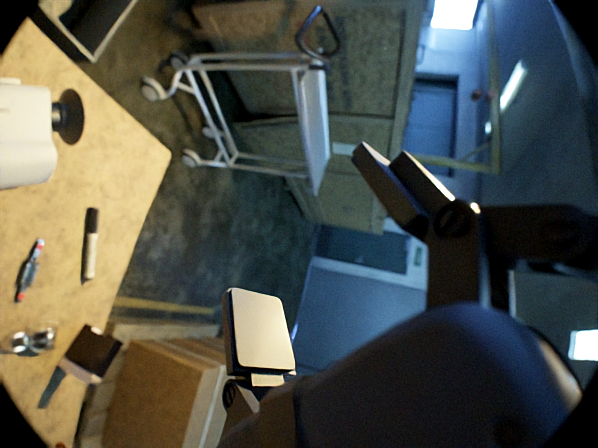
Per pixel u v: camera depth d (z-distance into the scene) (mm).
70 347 479
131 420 1398
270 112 2417
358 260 6329
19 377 385
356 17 1449
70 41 592
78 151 451
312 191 1893
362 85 1906
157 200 1797
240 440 74
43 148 333
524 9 4053
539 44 3542
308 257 6135
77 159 452
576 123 2602
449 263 63
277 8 1488
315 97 1507
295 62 1863
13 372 374
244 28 1691
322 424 57
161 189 1813
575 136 2614
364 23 1471
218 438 1697
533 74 3763
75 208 464
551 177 3044
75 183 457
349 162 2906
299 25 1585
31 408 401
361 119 2207
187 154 1898
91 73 1221
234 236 2848
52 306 444
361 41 1585
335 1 1371
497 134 4016
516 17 4450
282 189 3910
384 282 5986
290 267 4946
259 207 3295
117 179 538
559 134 2953
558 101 2999
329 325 5961
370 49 1620
